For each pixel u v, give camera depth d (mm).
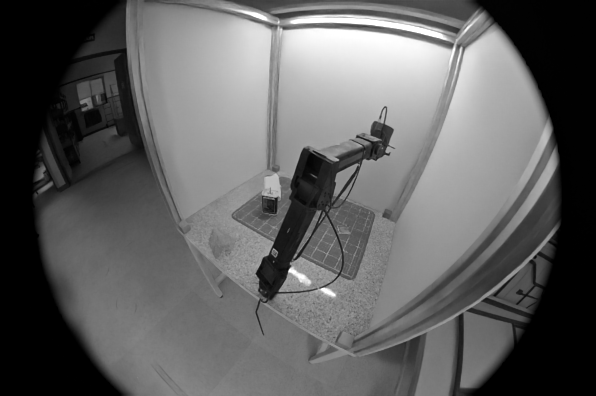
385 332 253
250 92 774
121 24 1493
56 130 1752
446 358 425
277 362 859
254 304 1165
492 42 176
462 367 372
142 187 2097
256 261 615
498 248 102
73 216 1400
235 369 786
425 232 402
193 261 1371
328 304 509
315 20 567
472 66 298
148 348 734
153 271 1208
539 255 498
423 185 589
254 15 524
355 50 597
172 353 766
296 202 393
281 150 1073
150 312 939
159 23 309
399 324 223
